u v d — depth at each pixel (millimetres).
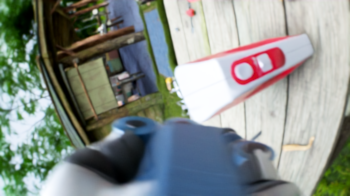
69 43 8286
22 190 15972
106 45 3507
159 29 2013
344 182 761
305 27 252
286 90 349
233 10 403
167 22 1800
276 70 210
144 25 2446
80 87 3418
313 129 303
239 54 197
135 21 4432
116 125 90
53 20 4817
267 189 54
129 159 72
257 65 201
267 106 419
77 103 3472
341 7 171
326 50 230
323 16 210
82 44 4307
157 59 2496
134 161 74
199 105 265
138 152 79
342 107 228
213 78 202
